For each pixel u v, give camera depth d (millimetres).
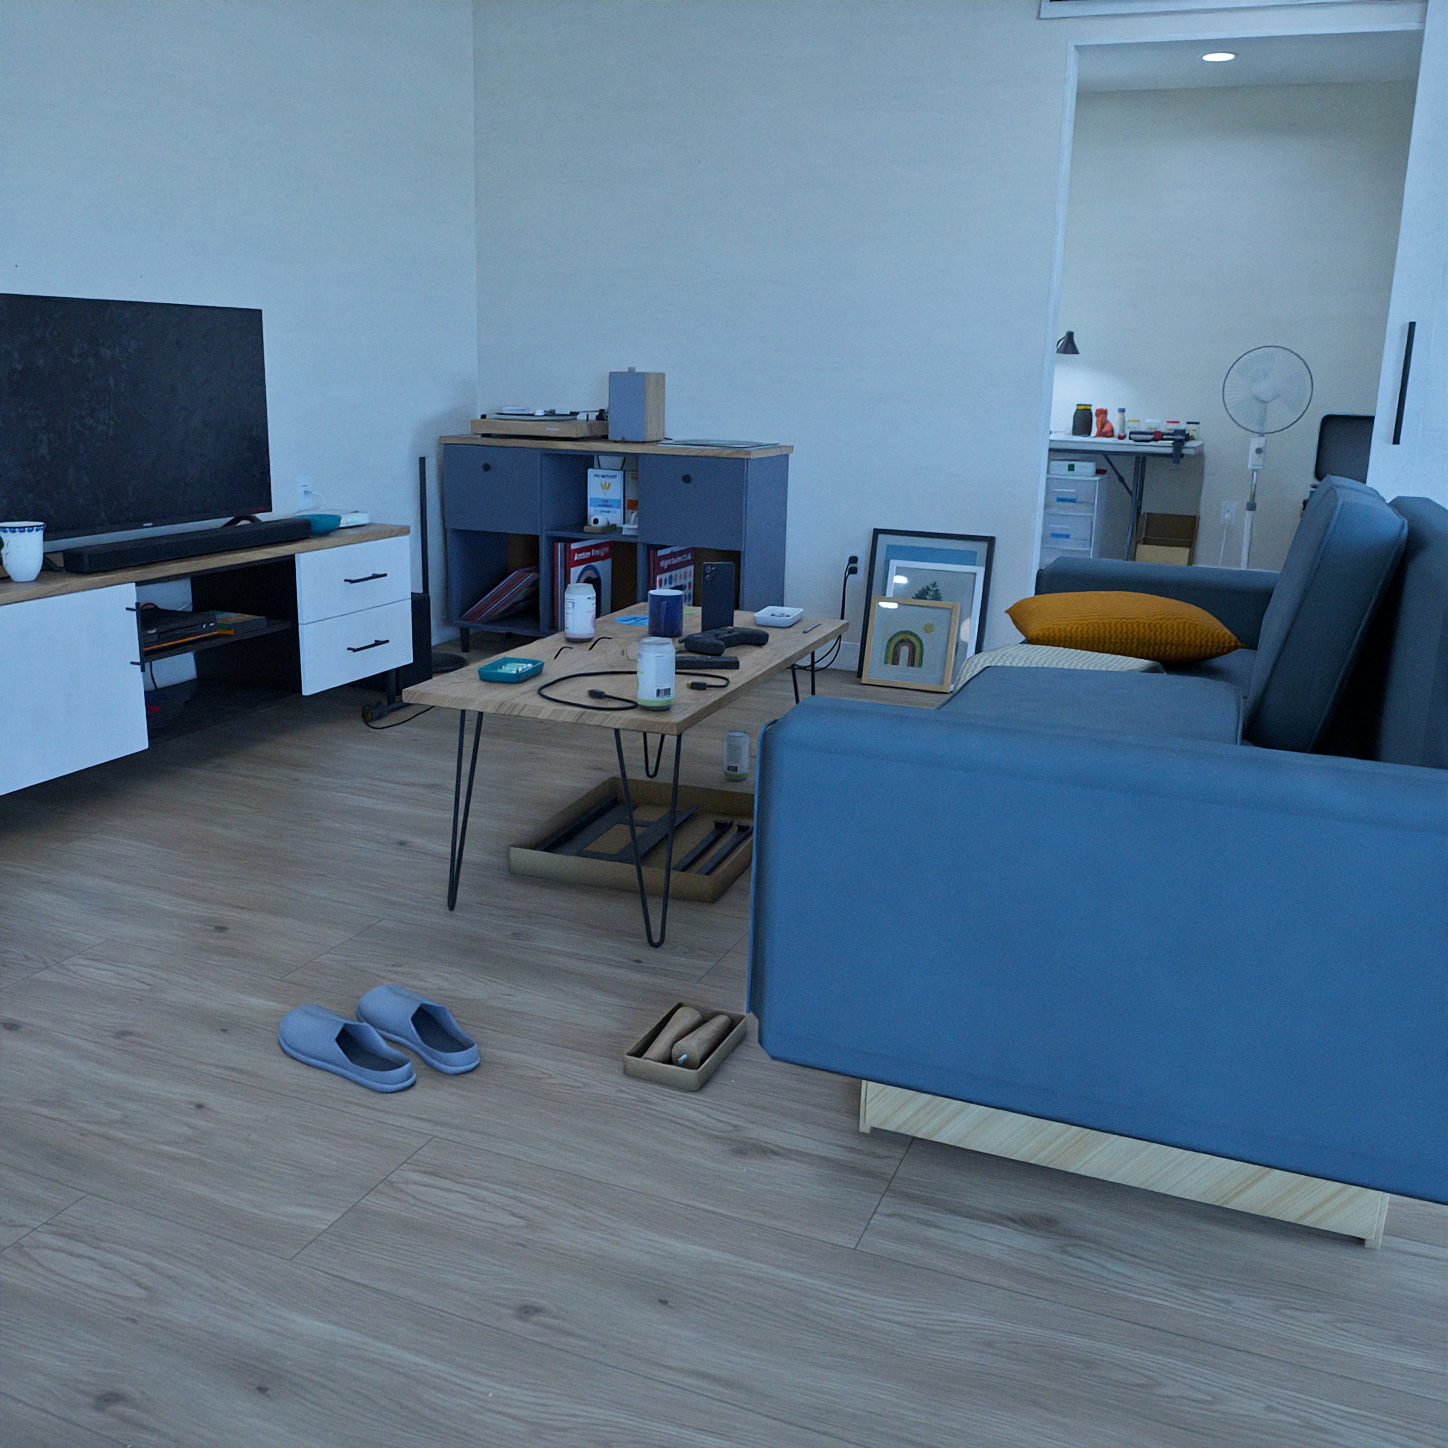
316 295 4342
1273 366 6842
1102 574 3291
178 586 3949
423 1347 1491
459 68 4890
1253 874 1434
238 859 2928
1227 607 3181
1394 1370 1486
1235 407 6953
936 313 4532
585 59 4796
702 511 4516
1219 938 1461
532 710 2449
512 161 4989
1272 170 6645
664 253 4846
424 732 3963
